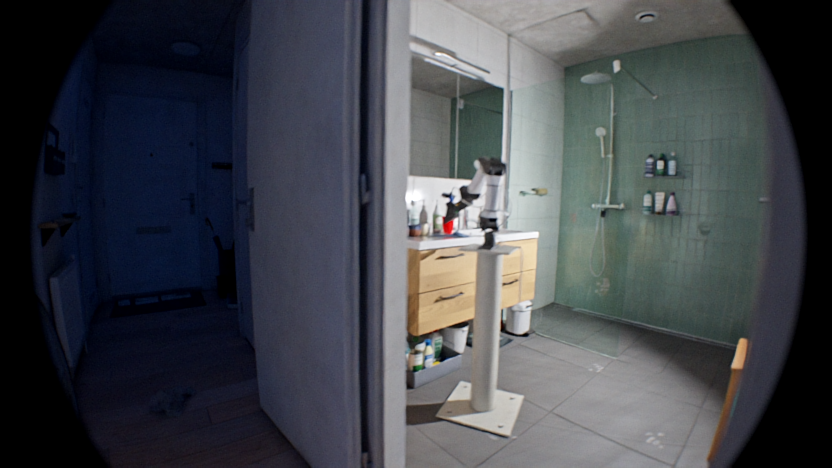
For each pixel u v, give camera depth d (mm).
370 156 962
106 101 2934
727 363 2042
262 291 1459
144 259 3323
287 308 1273
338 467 1087
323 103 995
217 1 2133
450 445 1419
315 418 1176
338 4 916
